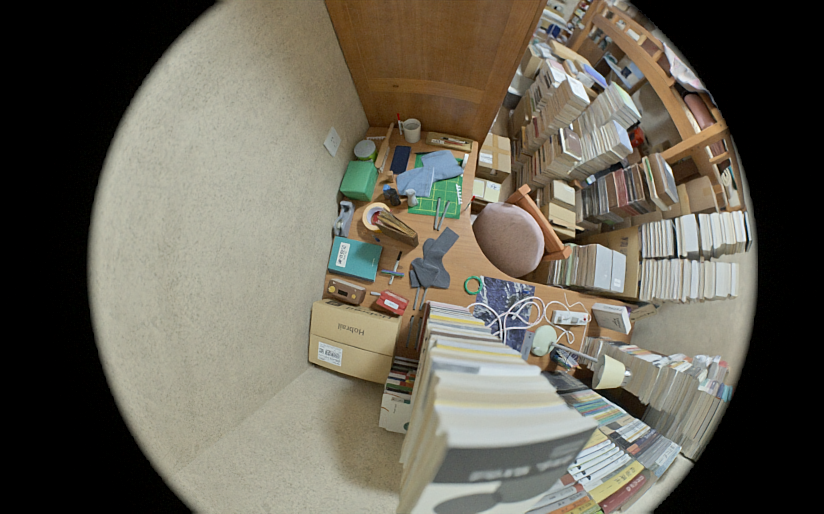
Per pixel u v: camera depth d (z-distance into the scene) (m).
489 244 0.846
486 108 0.574
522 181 1.381
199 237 0.196
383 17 0.228
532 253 0.705
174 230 0.135
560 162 0.924
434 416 0.129
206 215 0.203
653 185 0.443
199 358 0.188
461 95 0.538
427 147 0.787
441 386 0.162
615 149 0.660
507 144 1.207
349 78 0.477
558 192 1.078
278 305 0.484
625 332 0.555
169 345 0.118
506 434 0.094
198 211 0.181
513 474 0.083
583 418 0.098
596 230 1.228
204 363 0.199
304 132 0.410
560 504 0.096
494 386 0.166
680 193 0.373
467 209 0.775
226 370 0.261
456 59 0.378
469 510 0.081
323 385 0.613
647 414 0.278
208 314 0.229
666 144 0.645
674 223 0.489
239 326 0.323
